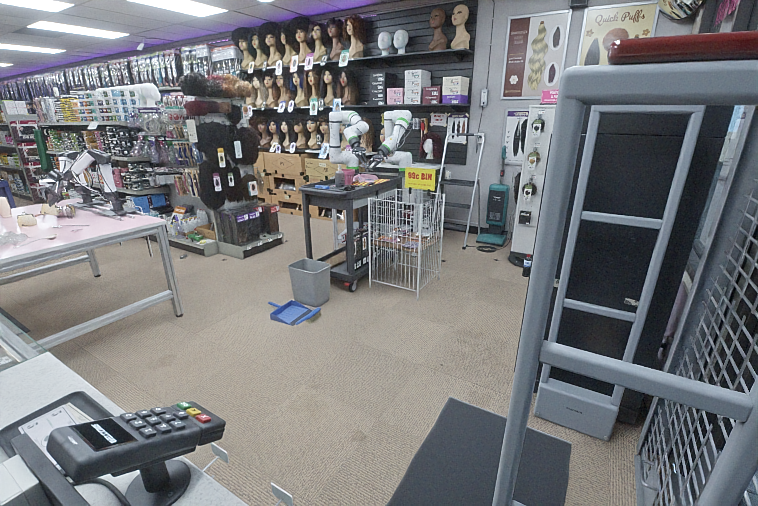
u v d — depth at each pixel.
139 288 3.200
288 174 5.416
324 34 4.687
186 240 3.996
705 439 1.009
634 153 1.401
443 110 4.381
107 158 2.490
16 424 0.597
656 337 1.557
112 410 0.643
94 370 2.150
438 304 2.923
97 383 2.044
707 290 1.285
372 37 4.550
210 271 3.555
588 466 1.551
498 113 4.095
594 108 1.320
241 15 4.788
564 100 0.472
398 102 4.349
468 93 4.175
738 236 1.230
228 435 1.714
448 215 4.791
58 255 2.023
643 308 1.439
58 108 4.695
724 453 0.518
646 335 1.575
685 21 3.082
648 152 1.377
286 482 1.491
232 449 1.640
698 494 0.984
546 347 0.598
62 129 5.429
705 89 0.397
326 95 4.932
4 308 2.852
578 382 1.798
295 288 2.915
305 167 5.199
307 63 4.799
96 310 2.830
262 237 4.088
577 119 0.472
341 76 4.680
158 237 2.518
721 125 1.246
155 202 4.555
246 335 2.510
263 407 1.883
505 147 4.083
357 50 4.518
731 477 0.504
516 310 2.827
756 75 0.373
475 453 1.613
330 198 2.928
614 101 0.447
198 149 3.542
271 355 2.298
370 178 3.406
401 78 4.524
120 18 4.807
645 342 1.586
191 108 3.311
